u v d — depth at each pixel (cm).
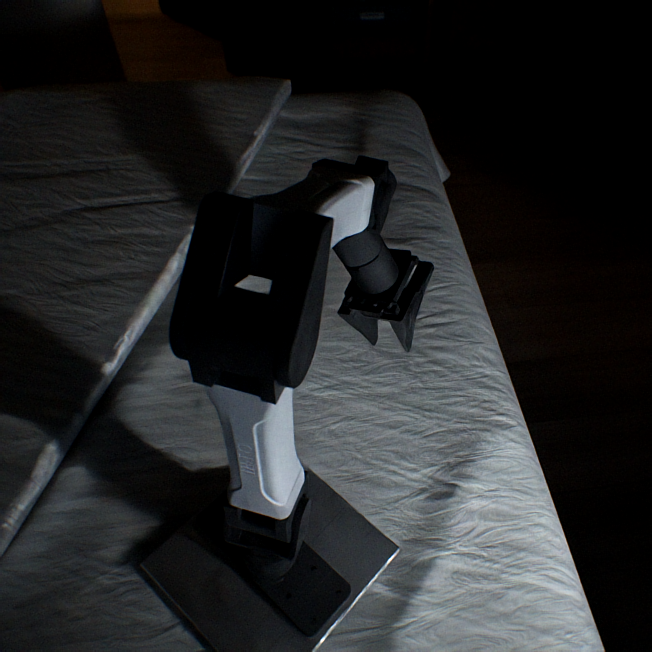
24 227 97.7
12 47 156.9
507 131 232.7
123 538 71.0
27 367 81.0
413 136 125.6
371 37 249.2
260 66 252.6
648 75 266.3
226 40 238.4
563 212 204.1
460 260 104.6
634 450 148.5
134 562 69.4
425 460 79.4
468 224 197.5
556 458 145.9
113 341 84.5
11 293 88.9
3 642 63.6
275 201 43.5
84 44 163.8
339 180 53.5
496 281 182.1
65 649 63.5
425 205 111.4
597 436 150.4
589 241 195.6
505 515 74.9
